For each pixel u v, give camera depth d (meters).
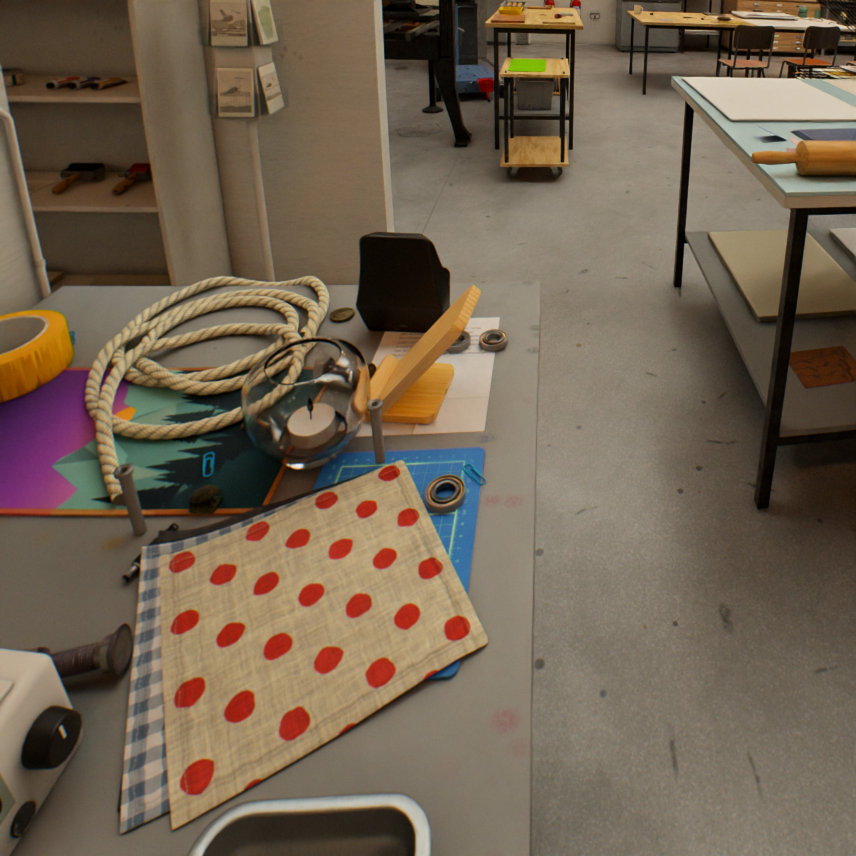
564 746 0.944
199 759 0.273
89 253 2.113
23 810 0.232
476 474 0.472
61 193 1.848
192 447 0.473
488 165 3.777
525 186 3.464
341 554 0.392
